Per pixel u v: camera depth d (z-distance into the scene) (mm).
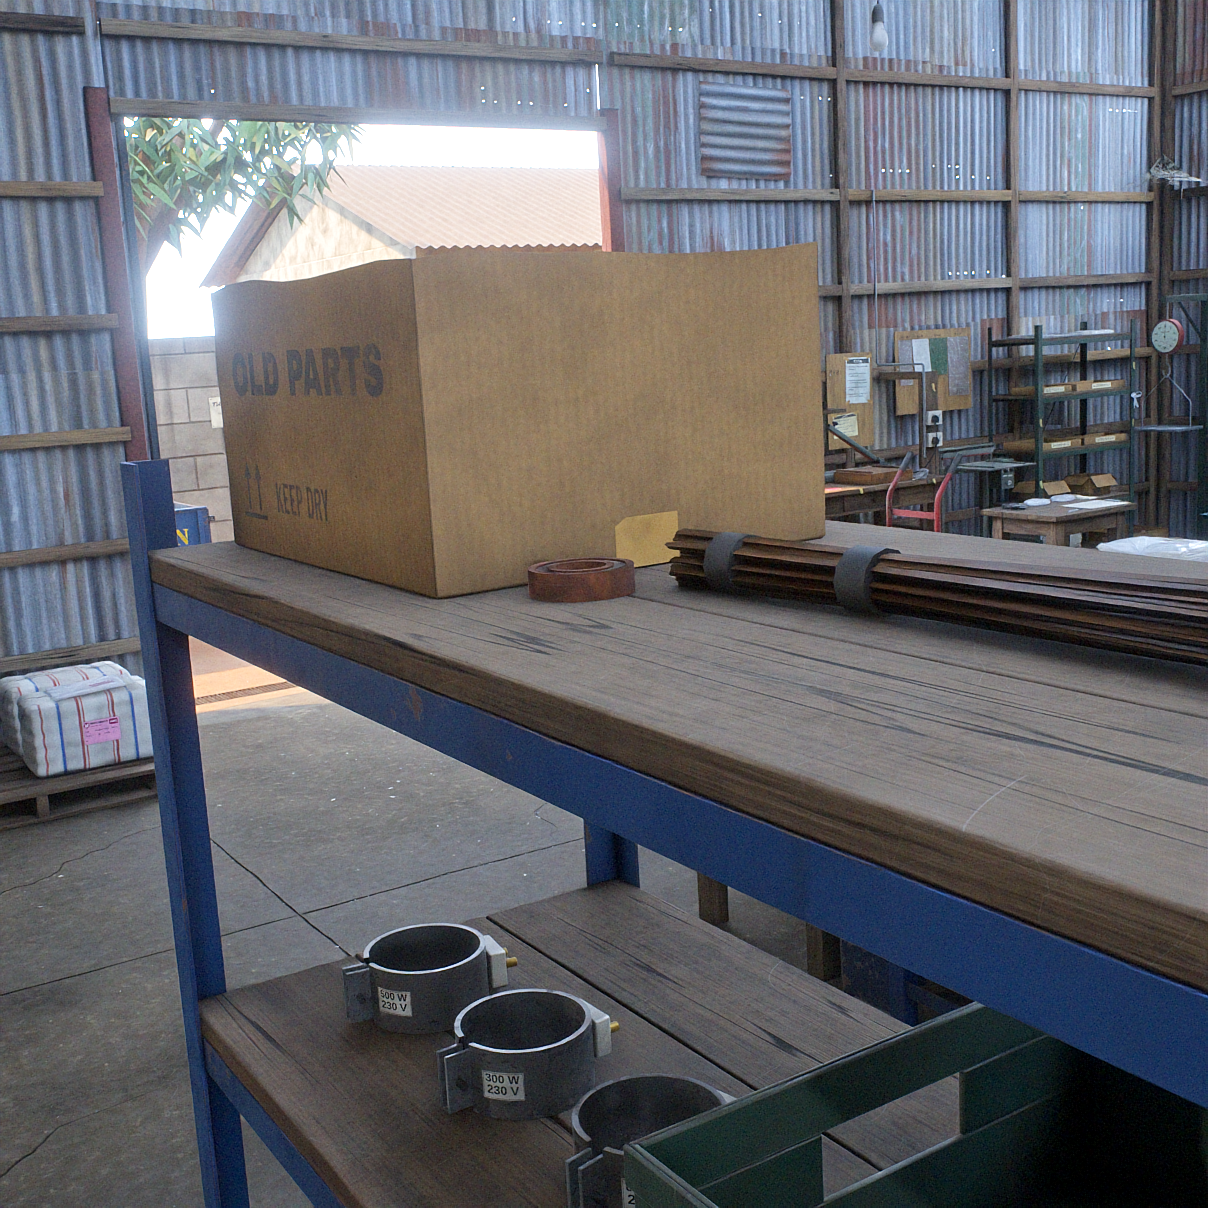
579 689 609
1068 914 386
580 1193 851
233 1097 1133
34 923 4855
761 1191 744
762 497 965
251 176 11697
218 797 6138
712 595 809
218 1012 1183
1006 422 10461
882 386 9762
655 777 553
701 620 740
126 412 7069
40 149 6752
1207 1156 823
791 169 9124
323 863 5270
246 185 13500
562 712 603
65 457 6983
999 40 9979
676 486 925
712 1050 1074
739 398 944
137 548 1123
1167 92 10812
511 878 5016
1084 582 616
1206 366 10615
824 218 9339
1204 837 399
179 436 9988
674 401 917
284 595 891
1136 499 11339
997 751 489
